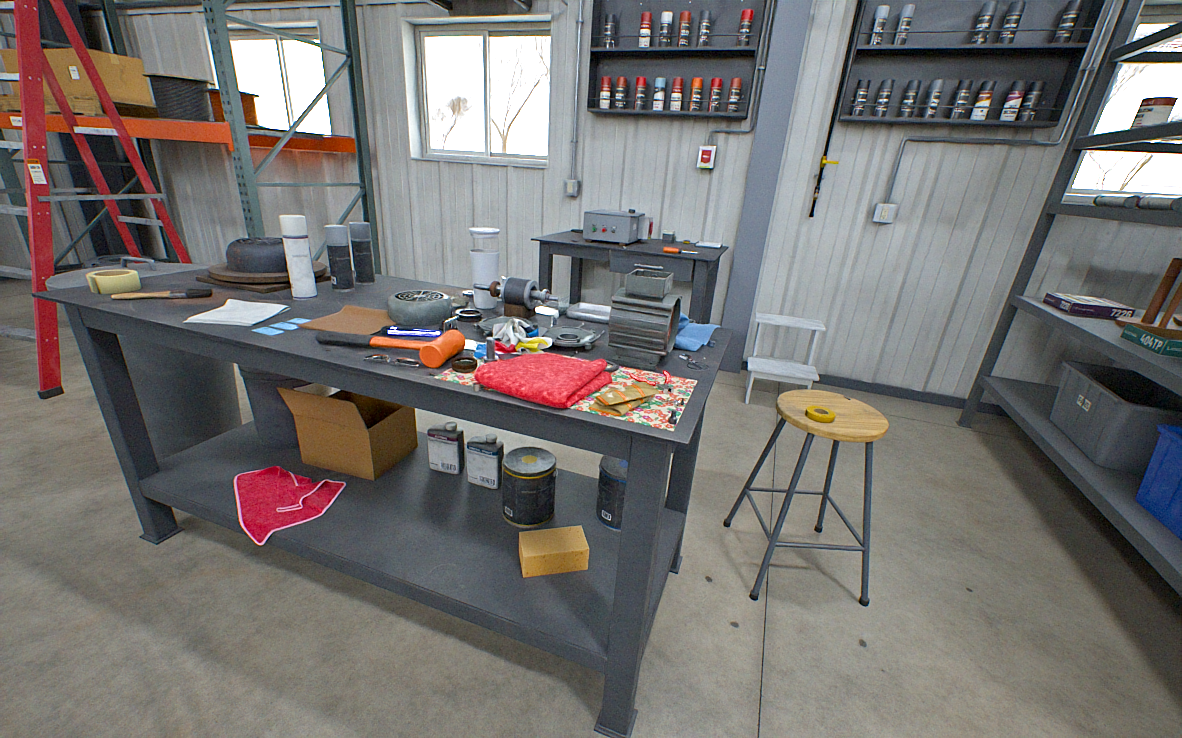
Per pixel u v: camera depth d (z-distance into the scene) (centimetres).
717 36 302.6
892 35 274.5
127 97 370.6
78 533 173.9
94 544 169.7
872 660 147.3
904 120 274.6
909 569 183.9
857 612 163.6
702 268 286.0
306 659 136.2
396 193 420.9
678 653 145.3
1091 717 135.2
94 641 137.1
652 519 96.7
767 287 344.1
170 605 149.3
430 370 105.8
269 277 156.0
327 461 174.3
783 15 280.3
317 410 163.9
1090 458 201.5
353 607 152.8
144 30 453.9
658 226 355.4
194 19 428.7
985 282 300.2
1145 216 184.0
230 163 472.6
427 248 428.7
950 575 182.4
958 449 273.8
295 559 169.2
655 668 140.4
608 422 89.0
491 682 133.5
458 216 408.1
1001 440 287.4
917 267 309.6
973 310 307.2
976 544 199.7
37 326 254.7
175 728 118.0
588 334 129.2
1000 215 286.7
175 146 486.9
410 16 365.3
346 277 160.3
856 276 322.9
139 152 481.9
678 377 110.8
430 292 143.4
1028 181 277.4
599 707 129.1
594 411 92.4
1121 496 177.4
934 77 274.4
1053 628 162.7
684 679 137.9
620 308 113.3
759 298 348.4
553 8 328.8
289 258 144.5
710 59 307.9
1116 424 189.8
